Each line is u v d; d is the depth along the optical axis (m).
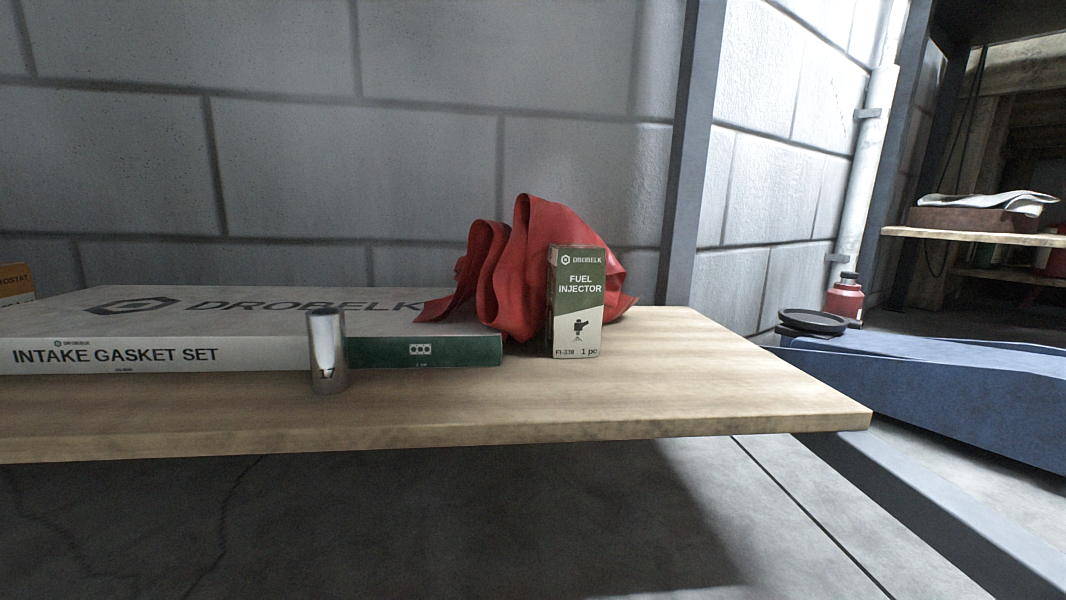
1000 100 1.451
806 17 0.721
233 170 0.562
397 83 0.562
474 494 0.457
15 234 0.551
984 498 0.482
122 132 0.536
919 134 1.308
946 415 0.558
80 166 0.539
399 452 0.526
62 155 0.534
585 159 0.617
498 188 0.614
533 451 0.539
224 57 0.530
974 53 1.231
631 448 0.554
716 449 0.559
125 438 0.243
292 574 0.354
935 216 1.060
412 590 0.344
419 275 0.628
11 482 0.449
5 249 0.551
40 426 0.247
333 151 0.572
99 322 0.345
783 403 0.313
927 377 0.570
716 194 0.662
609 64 0.589
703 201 0.644
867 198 0.964
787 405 0.310
